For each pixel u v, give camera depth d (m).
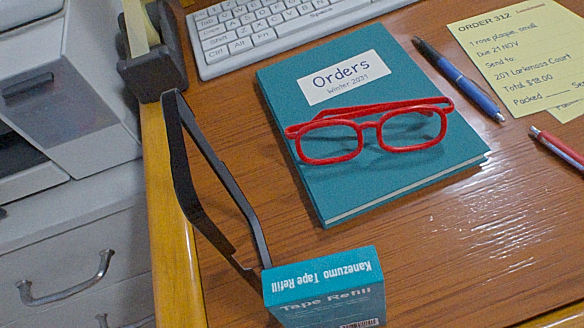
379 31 0.420
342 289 0.197
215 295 0.307
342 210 0.310
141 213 0.534
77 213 0.482
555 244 0.281
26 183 0.479
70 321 0.712
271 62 0.450
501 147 0.332
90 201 0.489
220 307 0.301
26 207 0.504
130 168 0.507
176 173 0.168
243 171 0.370
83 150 0.471
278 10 0.476
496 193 0.310
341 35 0.453
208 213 0.351
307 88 0.392
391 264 0.295
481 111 0.357
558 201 0.297
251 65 0.454
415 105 0.304
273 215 0.337
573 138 0.324
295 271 0.206
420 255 0.294
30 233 0.481
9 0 0.395
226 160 0.382
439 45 0.414
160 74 0.420
